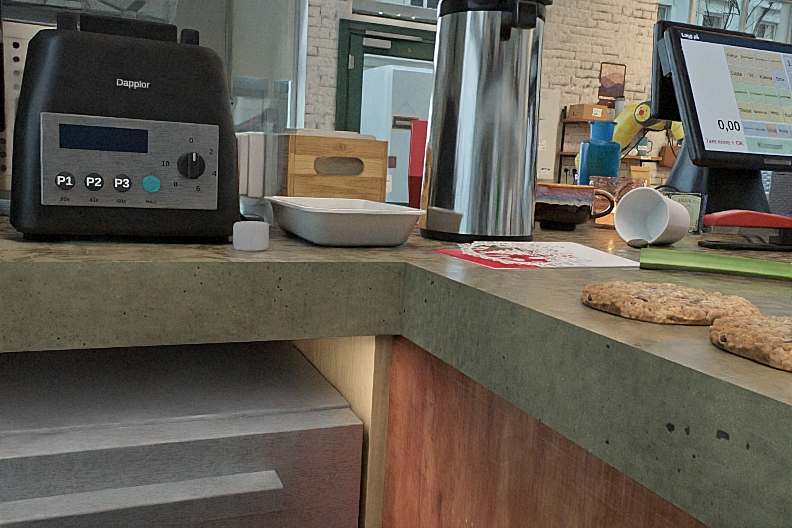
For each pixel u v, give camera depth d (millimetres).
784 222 976
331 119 5823
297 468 677
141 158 673
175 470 633
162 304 589
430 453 614
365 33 5801
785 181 1512
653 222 1018
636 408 378
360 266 649
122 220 675
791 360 347
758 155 1306
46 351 871
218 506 617
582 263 707
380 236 761
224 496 618
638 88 6920
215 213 707
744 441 315
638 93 6928
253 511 630
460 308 562
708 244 969
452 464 575
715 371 340
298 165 1019
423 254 730
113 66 666
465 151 846
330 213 726
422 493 629
